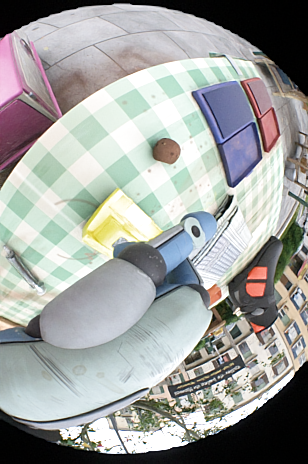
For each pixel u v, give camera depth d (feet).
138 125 0.336
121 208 0.442
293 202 5.993
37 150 0.312
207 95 0.252
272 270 0.872
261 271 0.961
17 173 0.328
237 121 0.307
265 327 0.579
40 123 0.982
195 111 0.322
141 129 0.344
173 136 0.368
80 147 0.341
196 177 0.464
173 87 0.267
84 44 0.836
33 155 0.316
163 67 0.217
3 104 0.336
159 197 0.480
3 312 0.707
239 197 0.570
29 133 1.076
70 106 1.744
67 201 0.418
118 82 0.247
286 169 3.450
